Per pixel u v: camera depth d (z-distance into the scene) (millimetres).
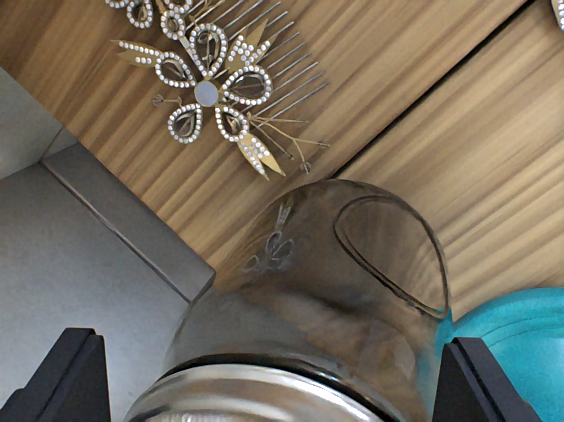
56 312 371
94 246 431
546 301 201
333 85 199
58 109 233
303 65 198
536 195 195
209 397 100
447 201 205
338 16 189
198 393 102
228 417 95
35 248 391
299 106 205
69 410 94
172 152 227
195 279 487
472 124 191
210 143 221
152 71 215
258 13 195
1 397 312
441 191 204
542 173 192
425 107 193
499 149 192
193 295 472
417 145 199
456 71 188
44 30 220
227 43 198
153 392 114
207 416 96
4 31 225
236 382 104
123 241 461
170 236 500
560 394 197
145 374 389
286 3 191
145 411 106
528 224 200
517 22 176
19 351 336
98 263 423
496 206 201
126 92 222
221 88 205
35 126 376
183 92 215
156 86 217
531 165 192
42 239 401
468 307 220
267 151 210
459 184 201
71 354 102
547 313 203
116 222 463
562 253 201
